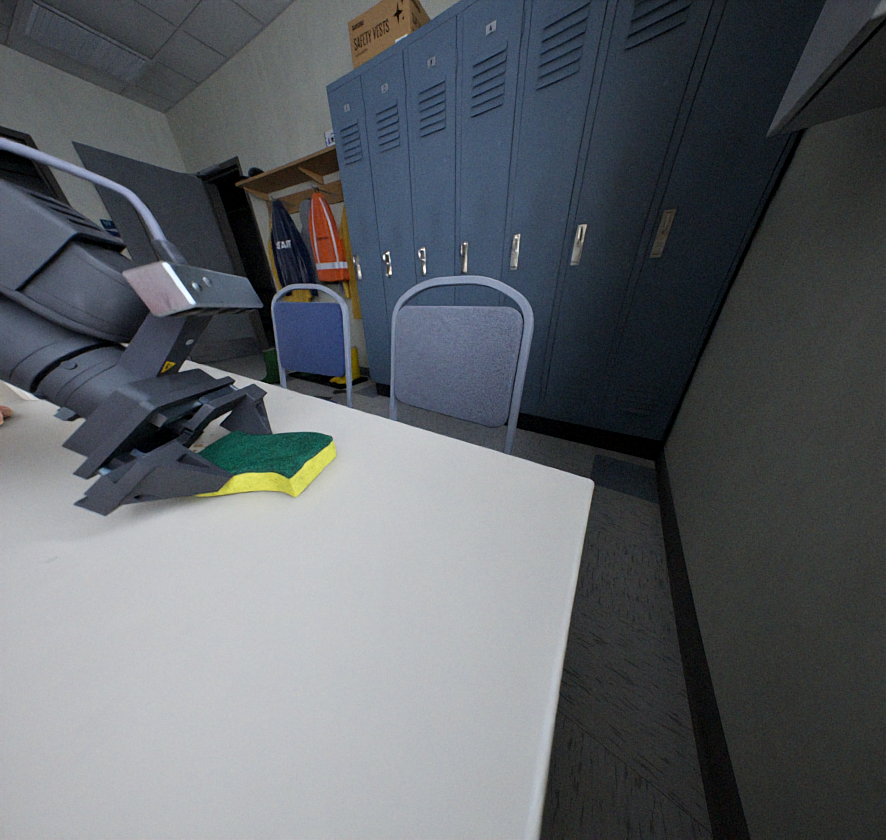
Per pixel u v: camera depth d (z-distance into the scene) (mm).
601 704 660
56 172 2914
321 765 105
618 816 539
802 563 459
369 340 2295
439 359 754
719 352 1042
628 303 1287
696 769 588
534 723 112
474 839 92
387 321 2112
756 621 528
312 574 168
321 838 93
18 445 326
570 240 1319
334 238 2391
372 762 105
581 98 1151
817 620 417
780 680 457
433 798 98
